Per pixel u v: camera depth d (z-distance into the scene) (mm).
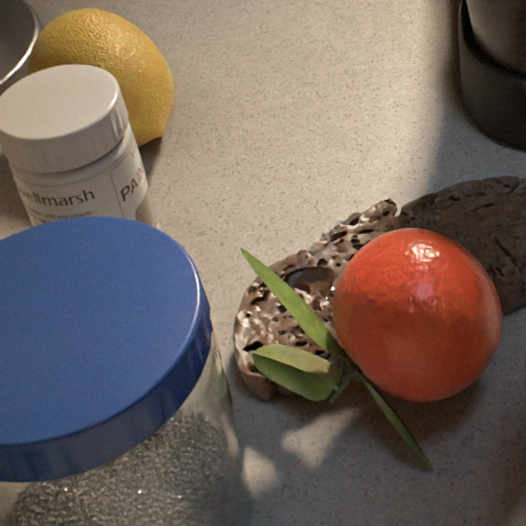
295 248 456
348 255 428
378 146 506
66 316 300
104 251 319
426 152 499
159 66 504
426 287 342
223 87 554
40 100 405
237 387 400
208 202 483
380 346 342
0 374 285
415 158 496
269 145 513
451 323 340
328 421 384
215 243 462
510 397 387
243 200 483
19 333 296
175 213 479
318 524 353
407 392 349
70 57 491
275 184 490
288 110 533
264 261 451
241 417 389
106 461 278
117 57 491
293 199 481
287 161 502
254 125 526
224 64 570
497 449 370
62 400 276
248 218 473
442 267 348
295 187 487
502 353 403
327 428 382
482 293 351
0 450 267
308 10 607
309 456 373
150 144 520
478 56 486
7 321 300
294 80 554
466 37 499
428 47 568
